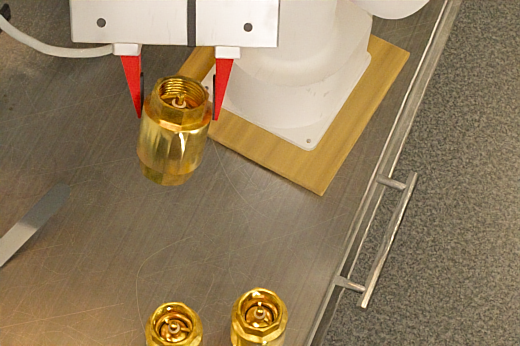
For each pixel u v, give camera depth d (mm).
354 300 1989
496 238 2062
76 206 1043
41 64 1120
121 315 992
